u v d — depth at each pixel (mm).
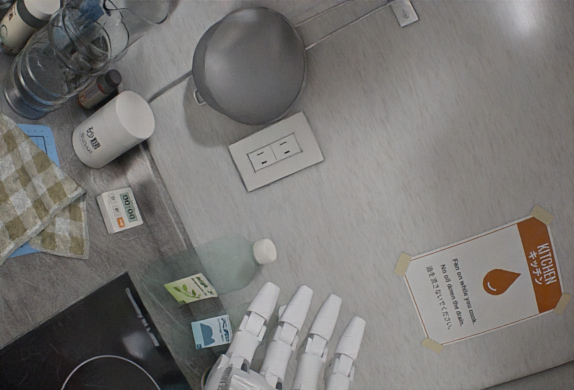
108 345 511
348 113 532
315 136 555
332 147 551
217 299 671
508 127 466
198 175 631
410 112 505
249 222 620
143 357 555
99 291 533
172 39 591
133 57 621
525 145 464
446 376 573
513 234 493
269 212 605
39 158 486
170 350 608
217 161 614
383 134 524
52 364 425
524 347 520
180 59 594
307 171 571
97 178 605
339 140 545
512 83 451
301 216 590
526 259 493
